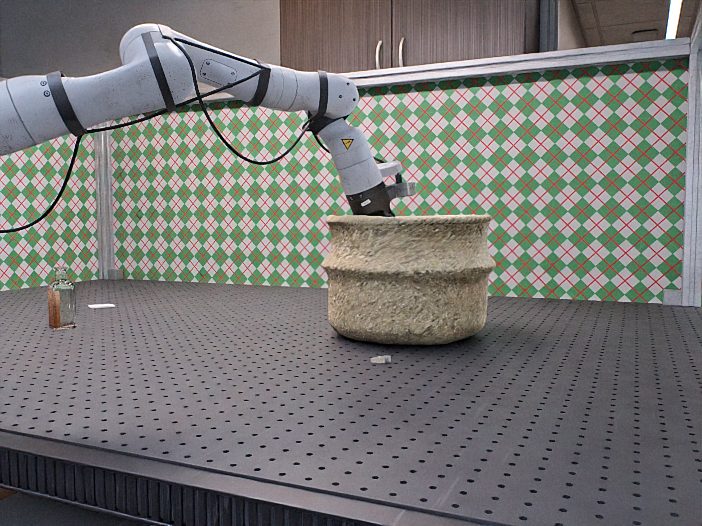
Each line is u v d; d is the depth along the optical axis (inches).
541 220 66.47
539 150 66.06
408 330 41.20
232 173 81.60
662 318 53.43
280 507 19.73
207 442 24.72
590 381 33.42
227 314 56.94
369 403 29.73
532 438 24.96
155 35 35.30
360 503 19.67
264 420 27.34
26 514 49.18
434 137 70.50
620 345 42.54
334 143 44.30
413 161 71.68
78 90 33.73
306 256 78.07
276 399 30.46
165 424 26.89
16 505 50.73
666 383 32.94
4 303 65.07
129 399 30.60
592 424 26.58
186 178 84.60
